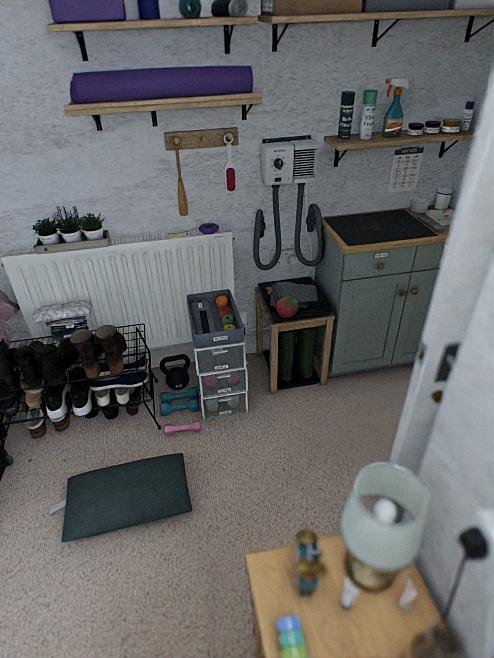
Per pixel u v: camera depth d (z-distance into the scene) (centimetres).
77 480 185.2
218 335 192.3
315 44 176.9
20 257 191.4
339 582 104.4
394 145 189.8
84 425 219.9
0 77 162.6
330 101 190.5
